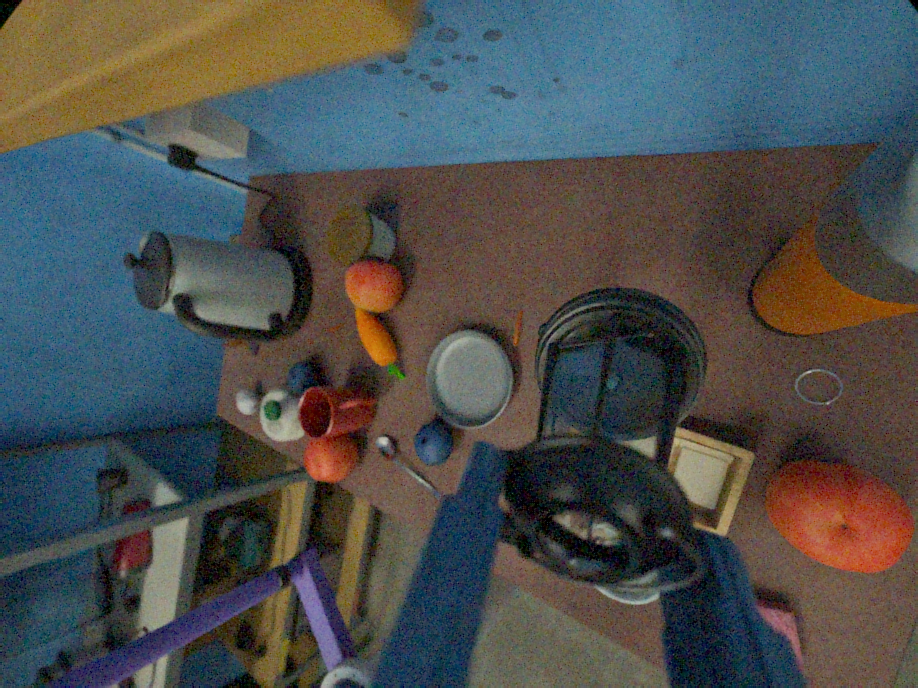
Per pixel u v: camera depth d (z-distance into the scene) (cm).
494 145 46.7
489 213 51.4
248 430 79.4
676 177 40.0
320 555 163.3
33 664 125.4
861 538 27.2
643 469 9.2
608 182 43.5
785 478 31.0
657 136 37.9
